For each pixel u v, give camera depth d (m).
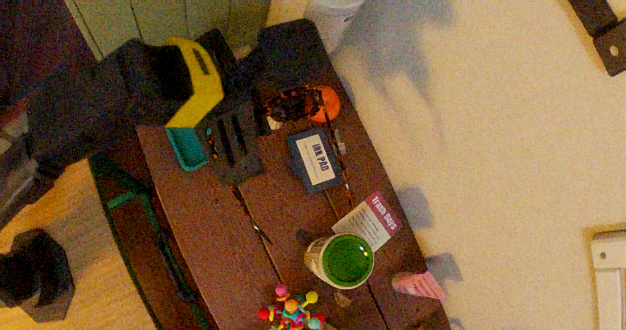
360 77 0.603
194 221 0.552
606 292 0.233
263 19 0.891
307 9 0.434
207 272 0.540
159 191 0.546
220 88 0.232
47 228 0.538
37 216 0.535
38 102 0.176
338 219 0.617
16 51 1.199
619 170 0.211
